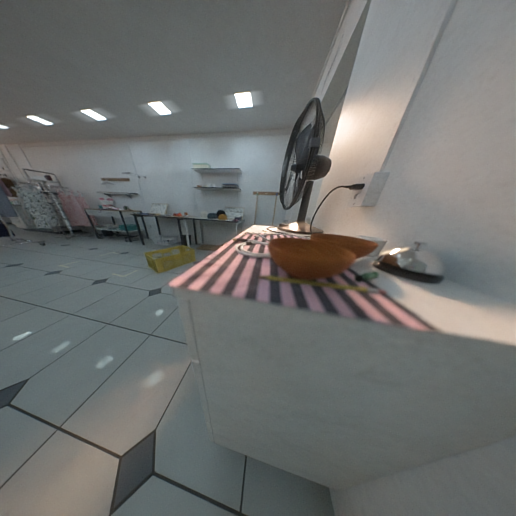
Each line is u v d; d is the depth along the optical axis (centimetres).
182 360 72.0
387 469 23.9
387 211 32.6
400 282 18.7
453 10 24.3
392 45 38.0
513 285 15.1
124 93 149.8
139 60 114.8
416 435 17.6
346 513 33.1
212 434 39.0
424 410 15.2
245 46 101.0
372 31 48.6
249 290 14.6
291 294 14.3
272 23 88.0
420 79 28.2
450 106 22.9
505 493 14.0
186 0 80.2
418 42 30.3
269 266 21.4
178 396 58.2
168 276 158.3
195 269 18.9
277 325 14.3
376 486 26.9
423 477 20.3
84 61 118.1
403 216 28.5
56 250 221.9
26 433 46.9
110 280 143.5
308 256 22.0
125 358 71.5
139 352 74.8
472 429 14.8
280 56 106.3
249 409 25.5
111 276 151.5
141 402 55.8
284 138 201.3
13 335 80.3
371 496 27.6
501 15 18.6
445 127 23.2
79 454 43.6
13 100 169.7
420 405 14.9
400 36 35.6
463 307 13.9
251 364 18.7
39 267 162.9
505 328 11.4
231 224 276.3
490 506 14.8
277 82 127.6
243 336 16.4
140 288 132.5
